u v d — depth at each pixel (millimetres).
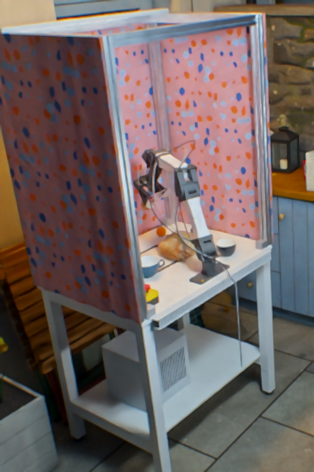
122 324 2514
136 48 2952
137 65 2978
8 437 2685
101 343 3678
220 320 4082
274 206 3716
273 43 3831
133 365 2809
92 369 3641
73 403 2974
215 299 4340
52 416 3272
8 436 2684
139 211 3181
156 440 2675
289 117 3960
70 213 2416
